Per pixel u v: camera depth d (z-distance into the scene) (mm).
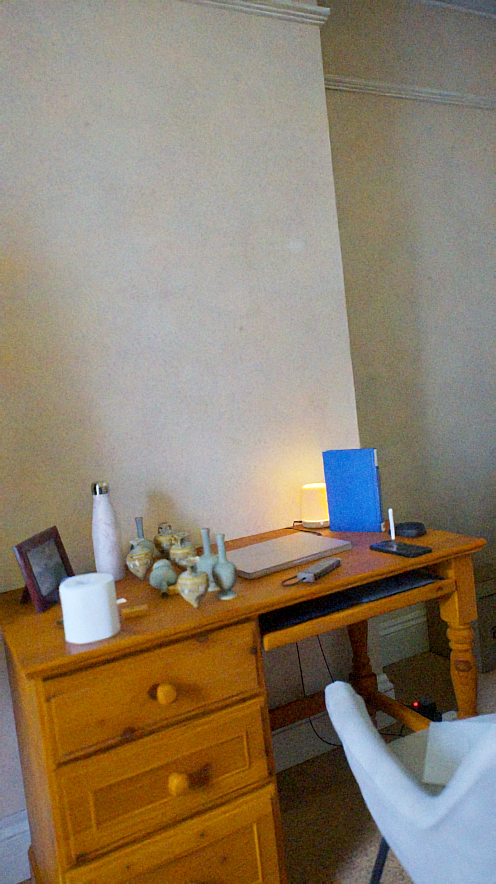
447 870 870
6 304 1681
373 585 1662
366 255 2654
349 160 2608
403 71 2724
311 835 1747
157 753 1274
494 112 2964
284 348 2058
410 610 2787
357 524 1876
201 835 1319
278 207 2041
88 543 1786
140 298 1843
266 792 1393
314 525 1978
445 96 2804
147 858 1268
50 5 1721
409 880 1558
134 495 1843
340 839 1720
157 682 1272
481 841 815
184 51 1892
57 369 1742
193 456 1923
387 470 2720
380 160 2678
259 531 2028
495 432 3001
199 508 1934
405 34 2726
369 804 1162
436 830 858
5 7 1671
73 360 1760
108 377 1804
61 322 1744
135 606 1423
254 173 2001
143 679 1259
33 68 1703
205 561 1464
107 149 1794
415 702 2300
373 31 2651
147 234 1849
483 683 2464
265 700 1403
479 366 2949
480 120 2926
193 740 1308
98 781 1222
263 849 1385
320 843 1713
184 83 1893
